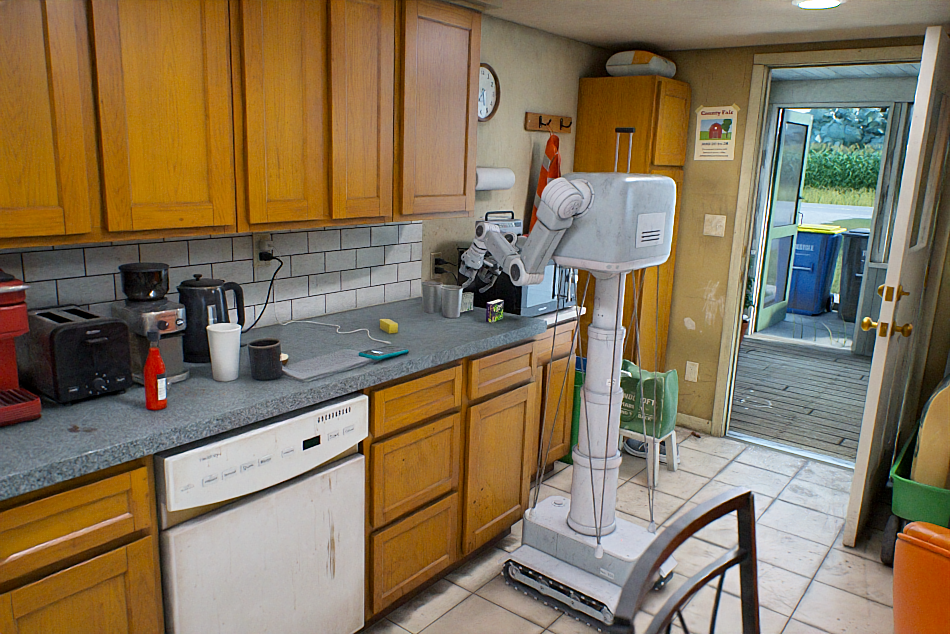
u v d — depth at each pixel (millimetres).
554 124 3696
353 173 2280
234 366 1890
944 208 3300
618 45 3854
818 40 3483
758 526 3128
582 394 2468
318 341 2317
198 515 1693
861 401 4867
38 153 1561
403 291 3017
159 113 1757
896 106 5681
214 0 1813
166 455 1587
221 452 1667
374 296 2886
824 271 7447
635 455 3821
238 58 1914
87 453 1425
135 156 1728
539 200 3576
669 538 973
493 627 2392
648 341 4010
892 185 5779
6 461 1373
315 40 2074
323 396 1896
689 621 2461
